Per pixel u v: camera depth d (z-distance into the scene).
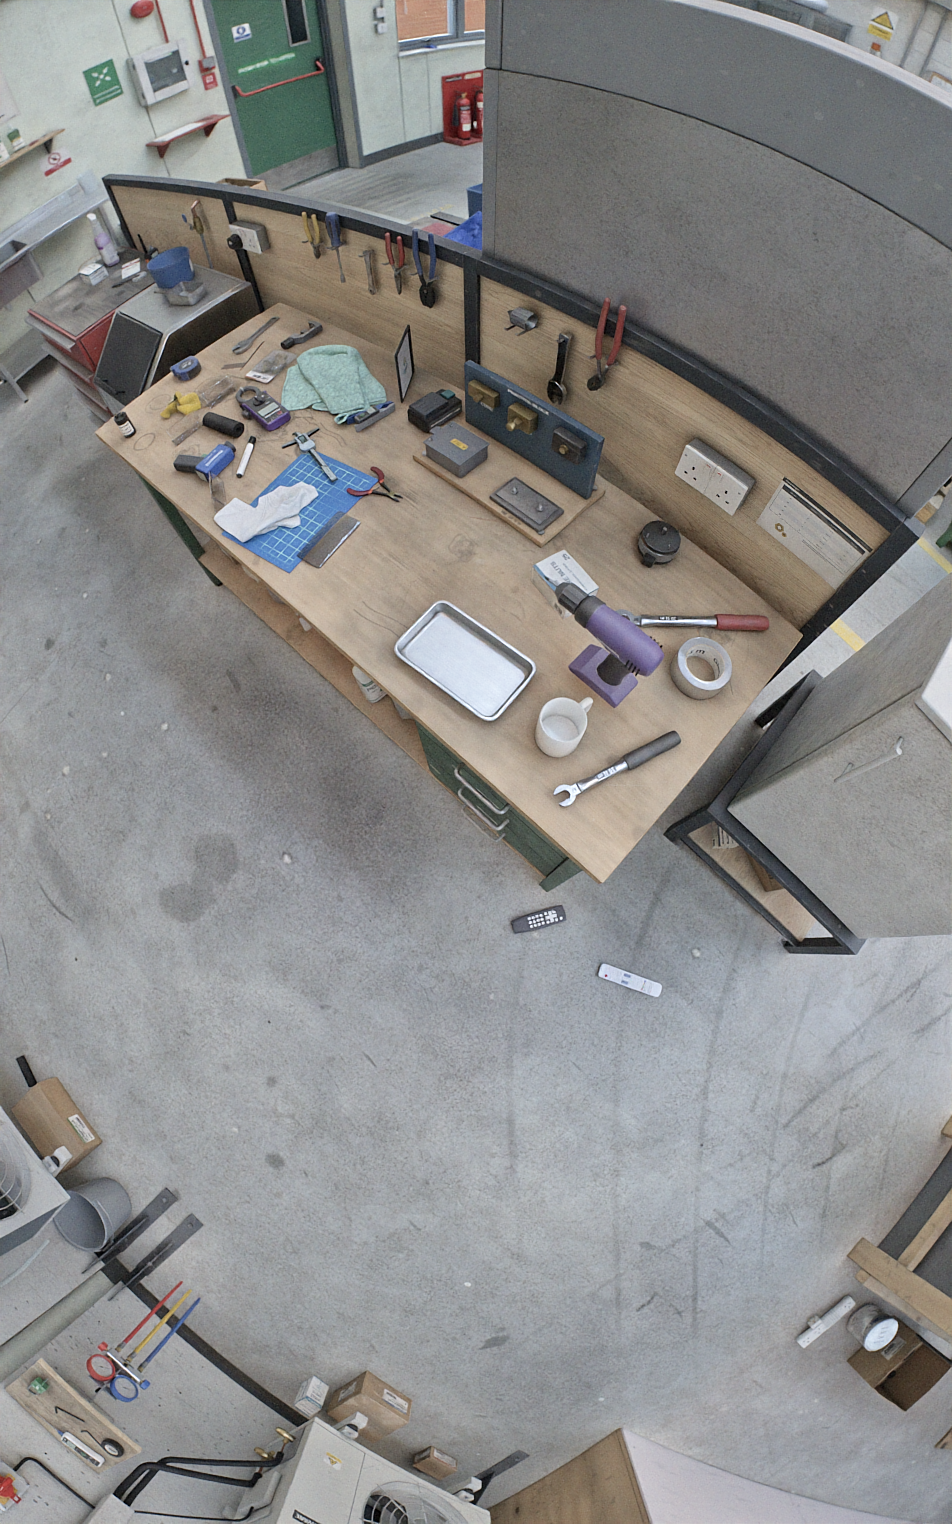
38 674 2.103
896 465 0.747
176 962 1.878
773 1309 1.606
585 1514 1.120
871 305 0.556
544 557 1.192
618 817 1.080
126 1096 1.769
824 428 0.799
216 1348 1.551
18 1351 0.927
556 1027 1.854
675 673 1.113
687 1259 1.670
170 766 2.022
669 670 1.142
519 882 1.950
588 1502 1.175
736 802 1.488
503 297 1.006
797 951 1.828
